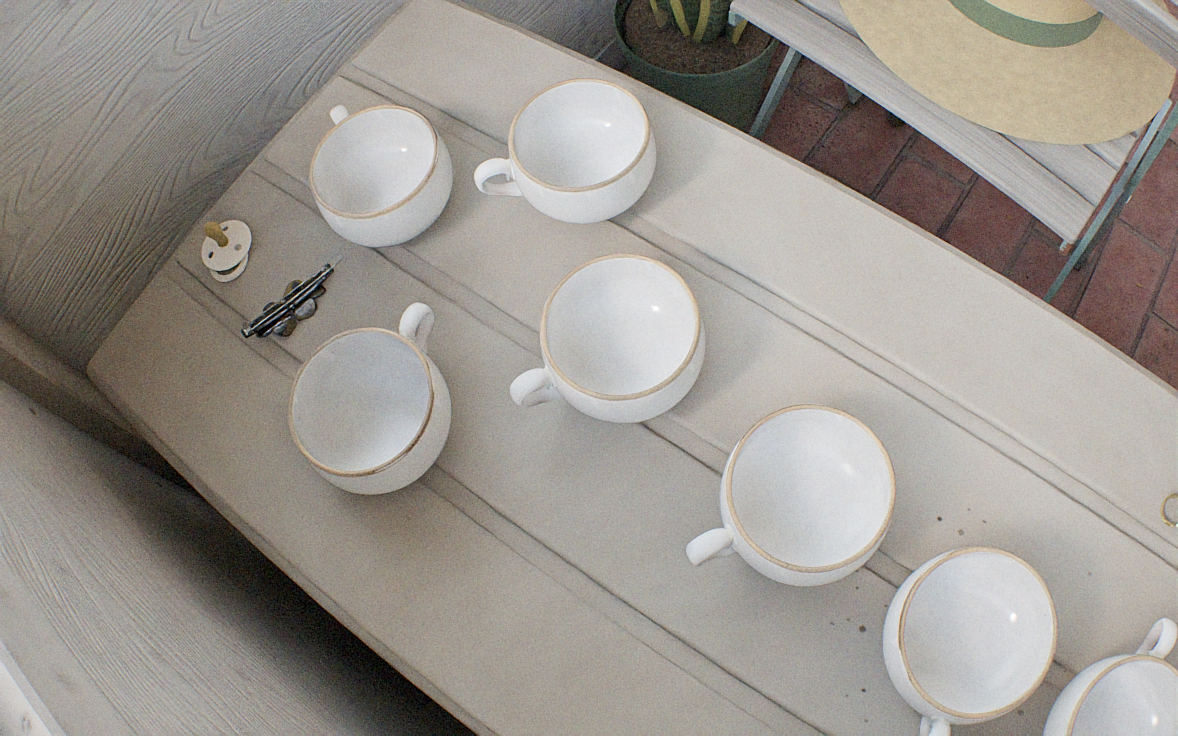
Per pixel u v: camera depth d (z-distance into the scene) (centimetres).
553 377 51.4
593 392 49.6
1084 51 68.2
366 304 60.5
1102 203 113.5
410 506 54.6
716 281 58.0
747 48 108.6
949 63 69.7
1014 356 53.3
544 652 50.1
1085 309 107.8
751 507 50.5
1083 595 46.8
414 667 50.7
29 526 40.4
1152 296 107.1
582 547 52.3
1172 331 104.9
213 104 74.9
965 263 56.3
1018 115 67.4
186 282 64.2
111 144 67.5
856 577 49.5
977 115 68.0
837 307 56.2
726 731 47.1
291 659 61.8
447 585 52.3
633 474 53.7
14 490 42.7
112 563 47.5
